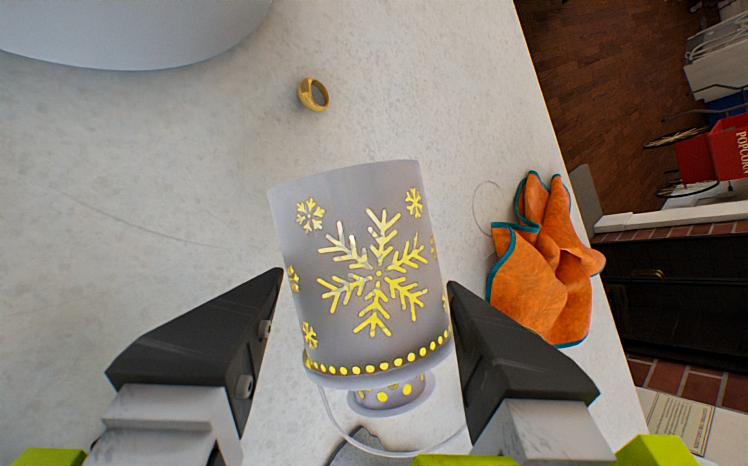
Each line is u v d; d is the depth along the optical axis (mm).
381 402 135
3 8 106
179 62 163
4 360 131
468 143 306
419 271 120
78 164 148
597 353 420
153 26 128
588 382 84
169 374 71
